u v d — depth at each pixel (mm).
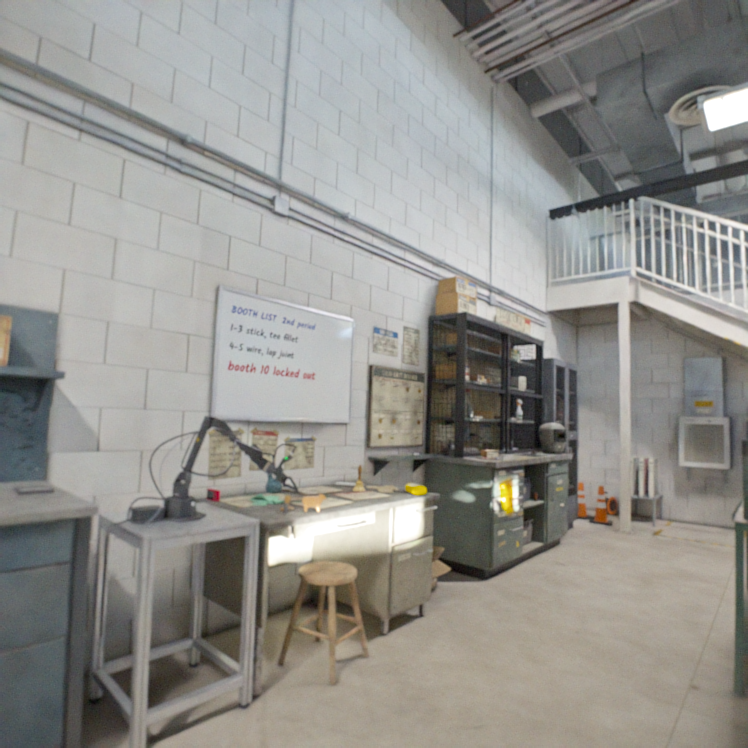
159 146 2398
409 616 2895
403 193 3952
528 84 6127
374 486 3162
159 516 1867
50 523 1420
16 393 1895
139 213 2316
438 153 4381
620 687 2139
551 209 6252
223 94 2685
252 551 1951
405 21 4055
